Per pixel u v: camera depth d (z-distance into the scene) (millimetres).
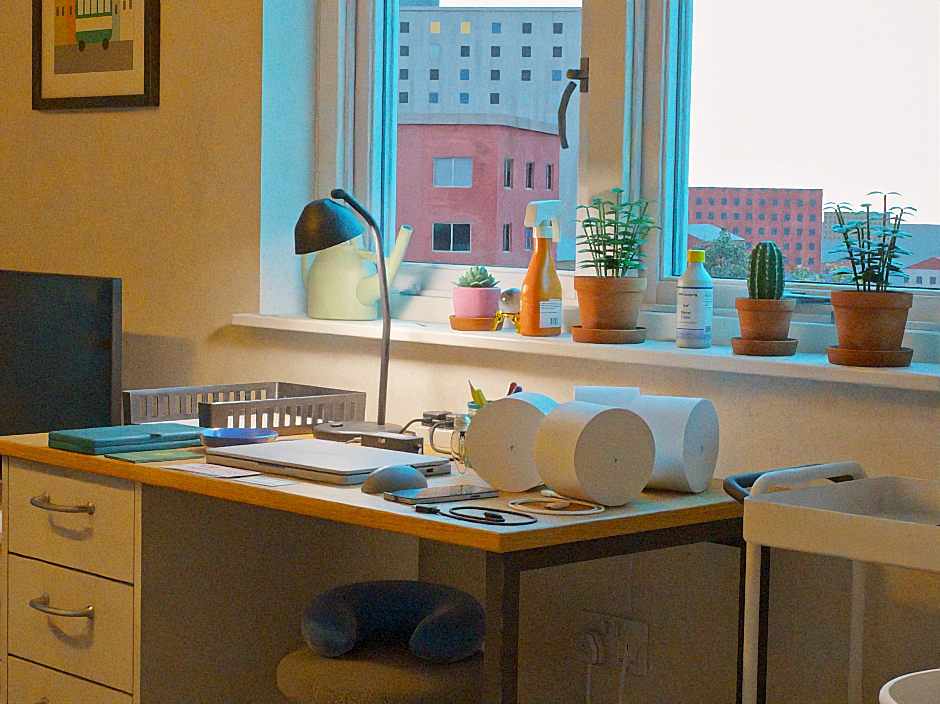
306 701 2912
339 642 2970
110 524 3096
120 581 3098
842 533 2368
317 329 3621
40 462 3200
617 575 3180
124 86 4083
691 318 3099
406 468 2793
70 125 4256
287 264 3853
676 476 2793
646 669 3135
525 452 2790
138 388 4111
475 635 2984
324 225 3298
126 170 4113
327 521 3293
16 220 4424
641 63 3317
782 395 2933
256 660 3209
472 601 3043
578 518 2575
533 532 2493
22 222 4407
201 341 3950
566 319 3428
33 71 4308
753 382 2971
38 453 3200
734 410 2998
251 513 3182
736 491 2532
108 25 4116
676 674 3099
